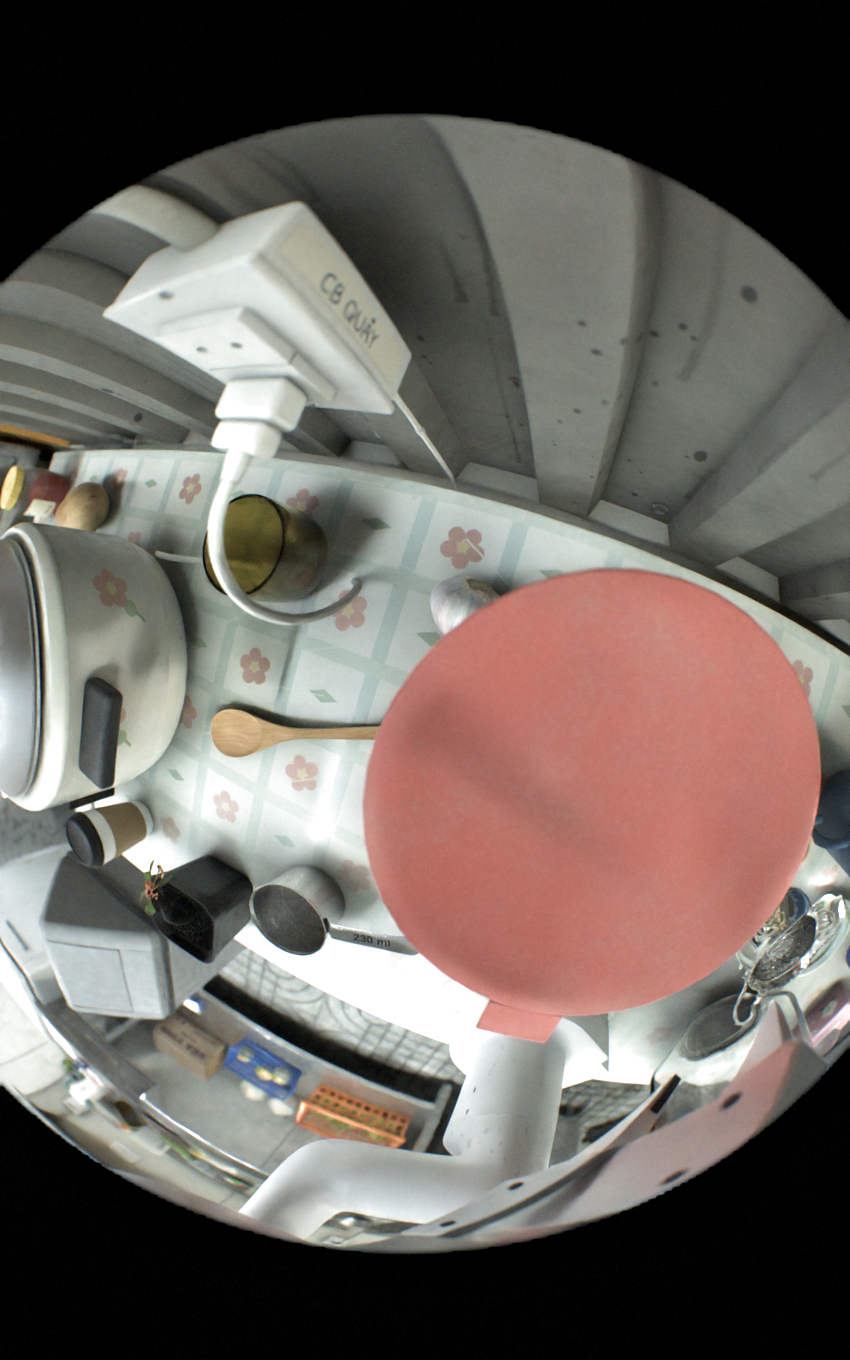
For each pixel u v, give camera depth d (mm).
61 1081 781
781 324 65
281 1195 107
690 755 154
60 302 106
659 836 160
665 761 158
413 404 259
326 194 79
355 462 432
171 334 112
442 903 190
